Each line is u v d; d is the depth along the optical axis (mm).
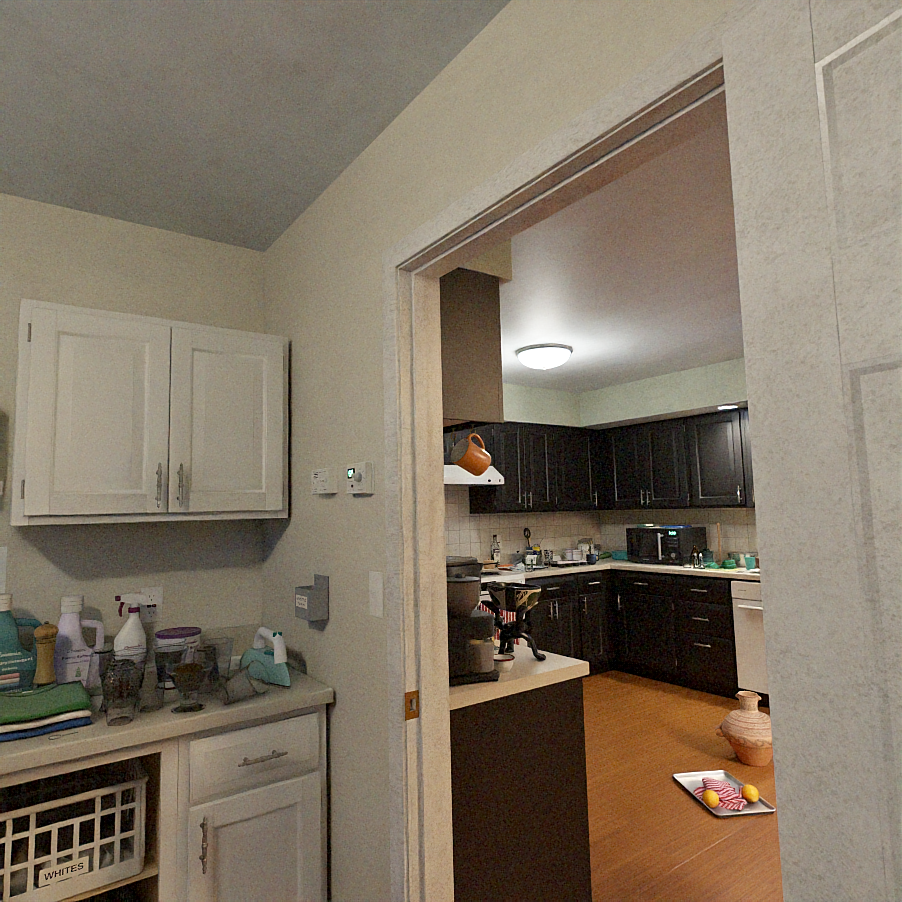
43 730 1438
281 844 1654
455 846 1635
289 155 1776
